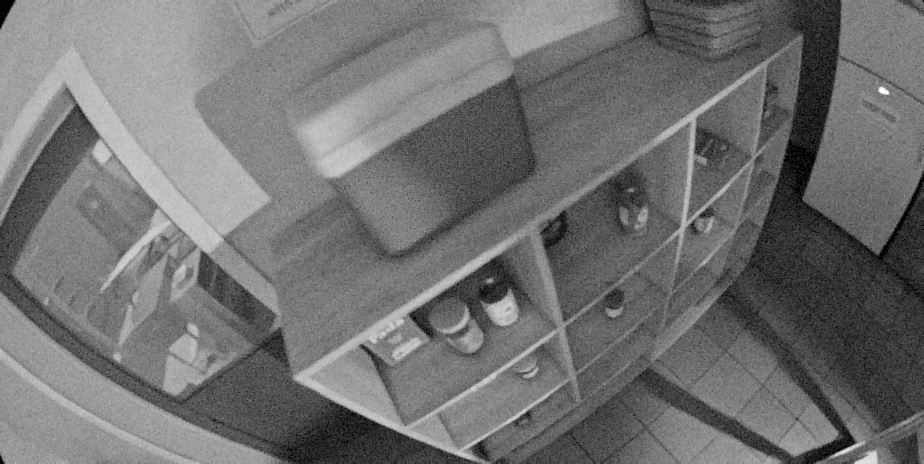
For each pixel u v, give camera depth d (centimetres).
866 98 98.7
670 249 97.6
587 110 72.5
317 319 56.6
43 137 40.9
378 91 42.1
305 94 51.2
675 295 147.2
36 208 49.0
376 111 43.3
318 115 40.6
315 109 42.5
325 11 57.2
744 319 160.3
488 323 88.1
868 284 129.4
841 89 112.9
